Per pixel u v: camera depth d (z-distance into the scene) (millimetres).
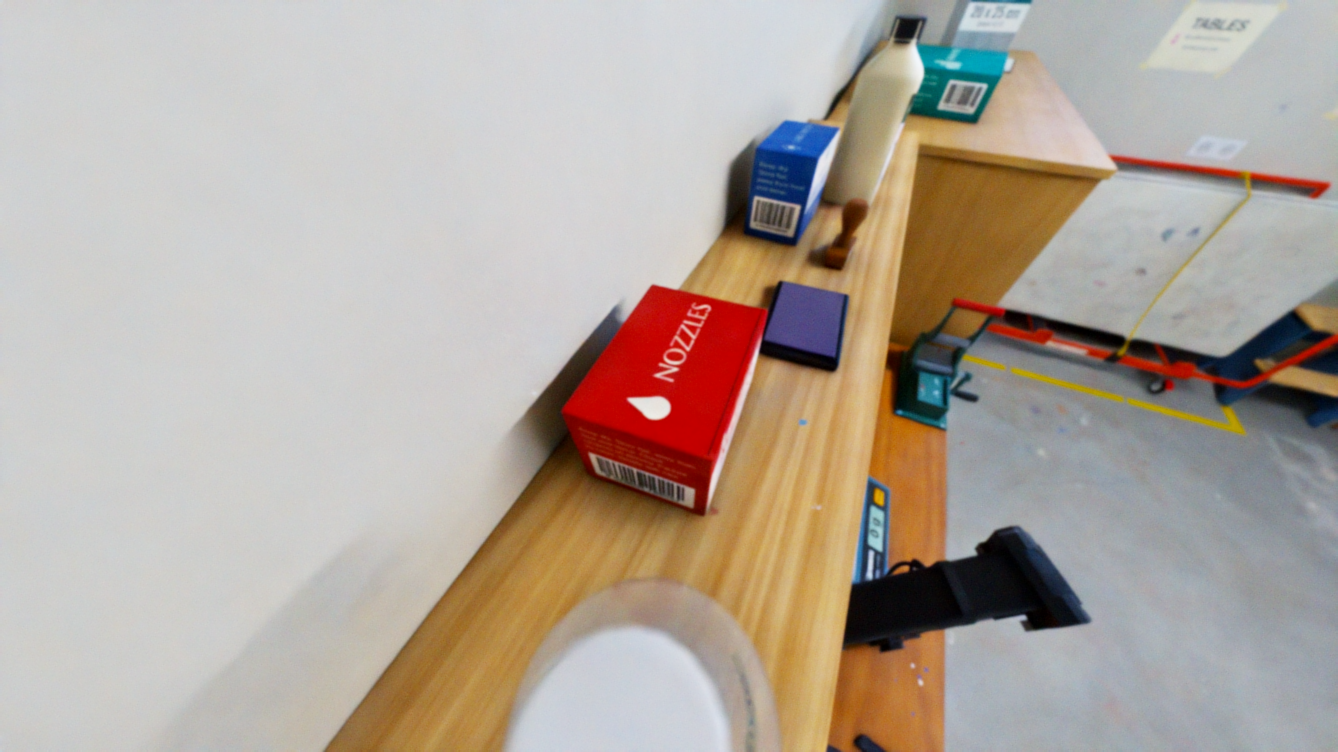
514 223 177
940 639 669
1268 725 1260
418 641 204
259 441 116
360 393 139
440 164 138
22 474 80
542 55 161
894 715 604
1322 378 1924
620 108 220
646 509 251
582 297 249
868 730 592
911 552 763
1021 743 1233
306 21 96
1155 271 1994
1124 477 1835
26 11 65
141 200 82
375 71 112
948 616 353
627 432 196
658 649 61
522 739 54
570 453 278
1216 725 1260
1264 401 2131
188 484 104
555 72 170
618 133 226
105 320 83
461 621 210
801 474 267
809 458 275
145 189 82
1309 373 1946
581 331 261
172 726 120
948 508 1738
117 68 75
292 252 108
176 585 109
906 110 431
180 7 79
